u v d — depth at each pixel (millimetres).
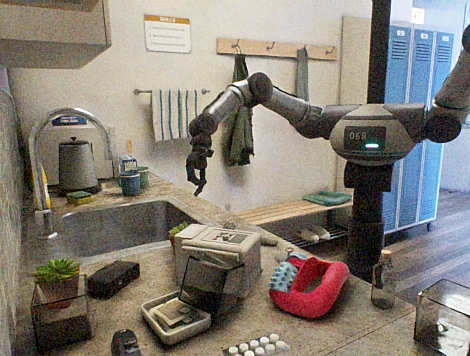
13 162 1165
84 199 1332
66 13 1029
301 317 597
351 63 2944
